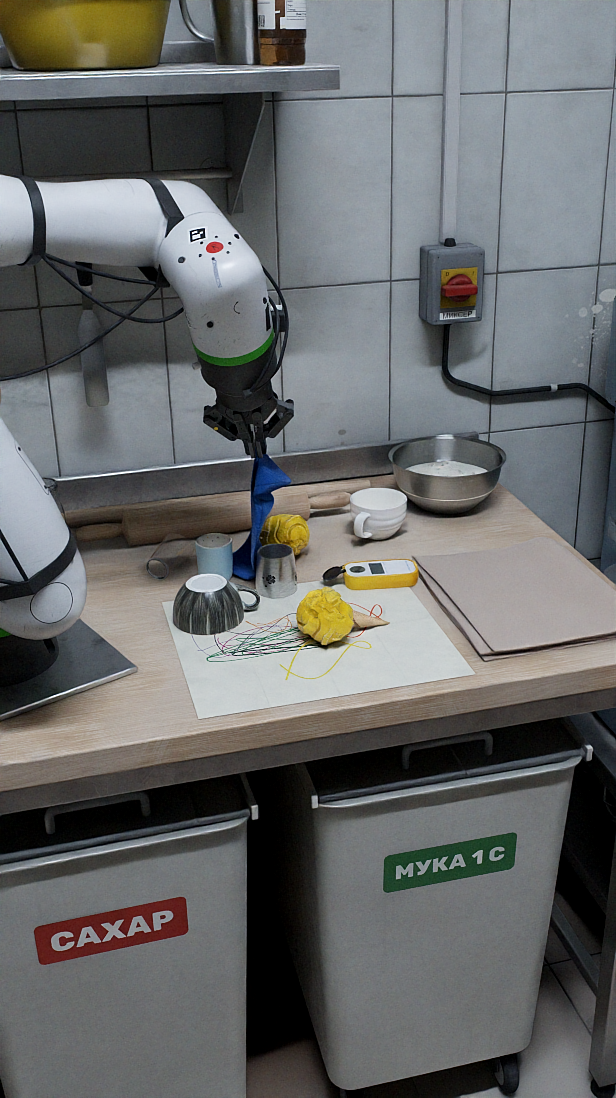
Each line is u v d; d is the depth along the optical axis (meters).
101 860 1.425
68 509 1.962
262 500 1.623
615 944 1.709
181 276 1.326
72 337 1.869
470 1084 1.885
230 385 1.426
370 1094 1.871
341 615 1.492
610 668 1.469
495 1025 1.769
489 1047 1.789
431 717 1.425
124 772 1.354
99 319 1.869
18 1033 1.514
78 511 1.885
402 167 1.899
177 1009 1.576
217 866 1.482
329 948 1.622
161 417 1.964
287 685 1.431
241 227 1.869
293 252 1.908
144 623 1.589
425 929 1.636
